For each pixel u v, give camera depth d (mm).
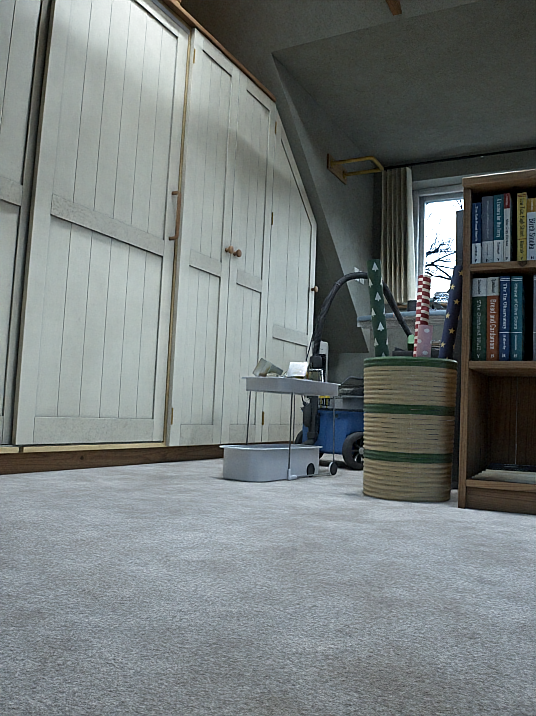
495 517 1538
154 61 2577
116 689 515
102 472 2168
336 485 2108
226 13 3220
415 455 1775
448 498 1825
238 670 568
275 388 2225
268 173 3389
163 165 2636
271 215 3425
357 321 4237
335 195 4075
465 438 1687
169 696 508
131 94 2452
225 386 3006
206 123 2874
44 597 751
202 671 562
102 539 1098
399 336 4547
